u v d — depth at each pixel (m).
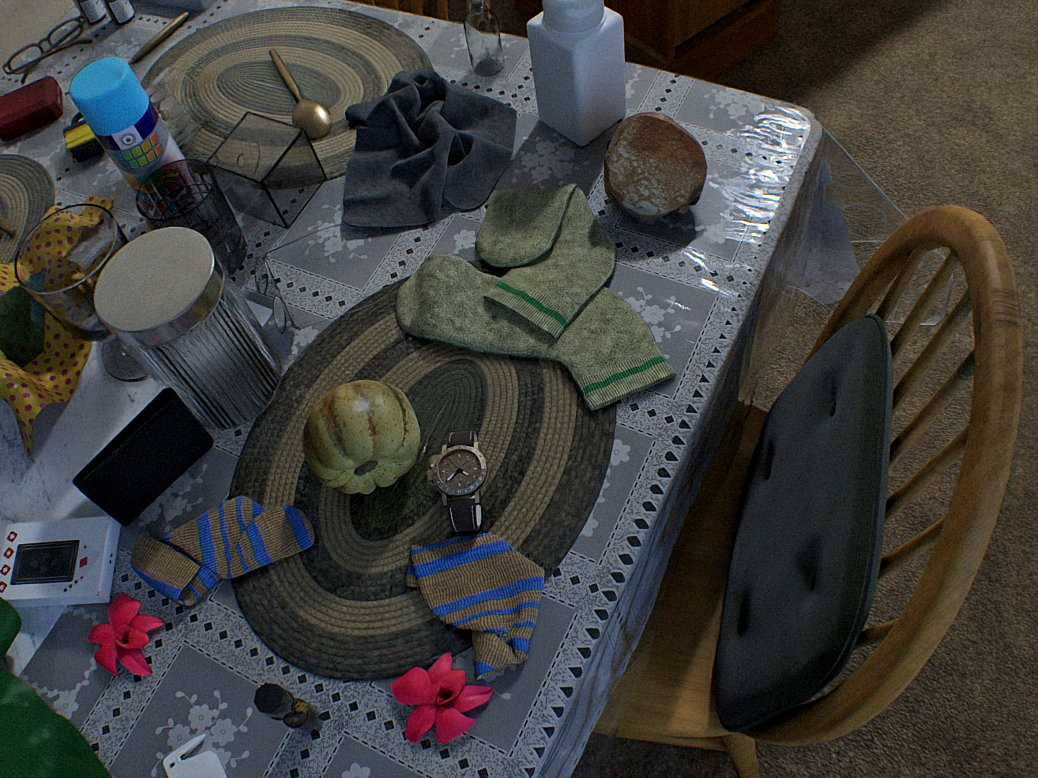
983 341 0.543
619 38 0.847
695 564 0.992
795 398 0.898
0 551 0.758
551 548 0.696
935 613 0.528
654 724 0.907
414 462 0.720
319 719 0.640
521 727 0.630
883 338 0.743
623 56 0.870
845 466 0.707
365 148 0.955
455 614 0.663
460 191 0.899
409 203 0.909
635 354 0.771
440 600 0.675
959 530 0.515
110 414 0.821
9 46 1.675
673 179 0.820
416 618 0.680
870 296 0.845
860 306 0.863
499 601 0.664
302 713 0.611
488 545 0.689
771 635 0.754
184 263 0.684
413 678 0.644
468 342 0.795
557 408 0.761
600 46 0.835
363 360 0.813
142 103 0.810
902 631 0.555
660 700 0.919
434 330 0.798
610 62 0.862
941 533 0.537
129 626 0.693
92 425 0.817
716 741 1.134
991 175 1.799
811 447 0.798
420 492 0.736
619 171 0.821
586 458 0.733
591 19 0.811
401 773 0.623
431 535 0.715
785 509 0.809
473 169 0.904
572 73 0.841
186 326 0.668
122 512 0.739
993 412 0.512
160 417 0.711
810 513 0.748
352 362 0.813
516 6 2.266
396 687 0.646
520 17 2.259
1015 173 1.794
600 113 0.904
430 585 0.681
